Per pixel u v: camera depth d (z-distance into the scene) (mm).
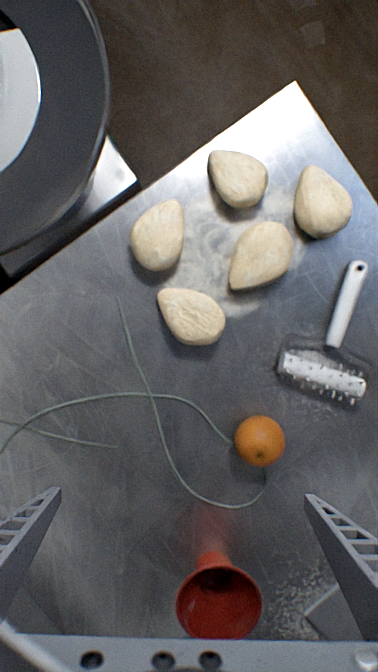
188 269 677
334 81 1520
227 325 685
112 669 100
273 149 663
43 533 188
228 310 683
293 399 696
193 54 1507
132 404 694
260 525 713
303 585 723
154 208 630
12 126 676
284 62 1513
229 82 1517
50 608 721
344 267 680
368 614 140
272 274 637
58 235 1093
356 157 1544
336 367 693
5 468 700
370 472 708
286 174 667
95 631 726
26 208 705
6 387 689
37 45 684
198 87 1517
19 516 184
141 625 726
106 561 715
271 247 627
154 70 1510
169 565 717
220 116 1526
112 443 699
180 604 636
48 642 107
